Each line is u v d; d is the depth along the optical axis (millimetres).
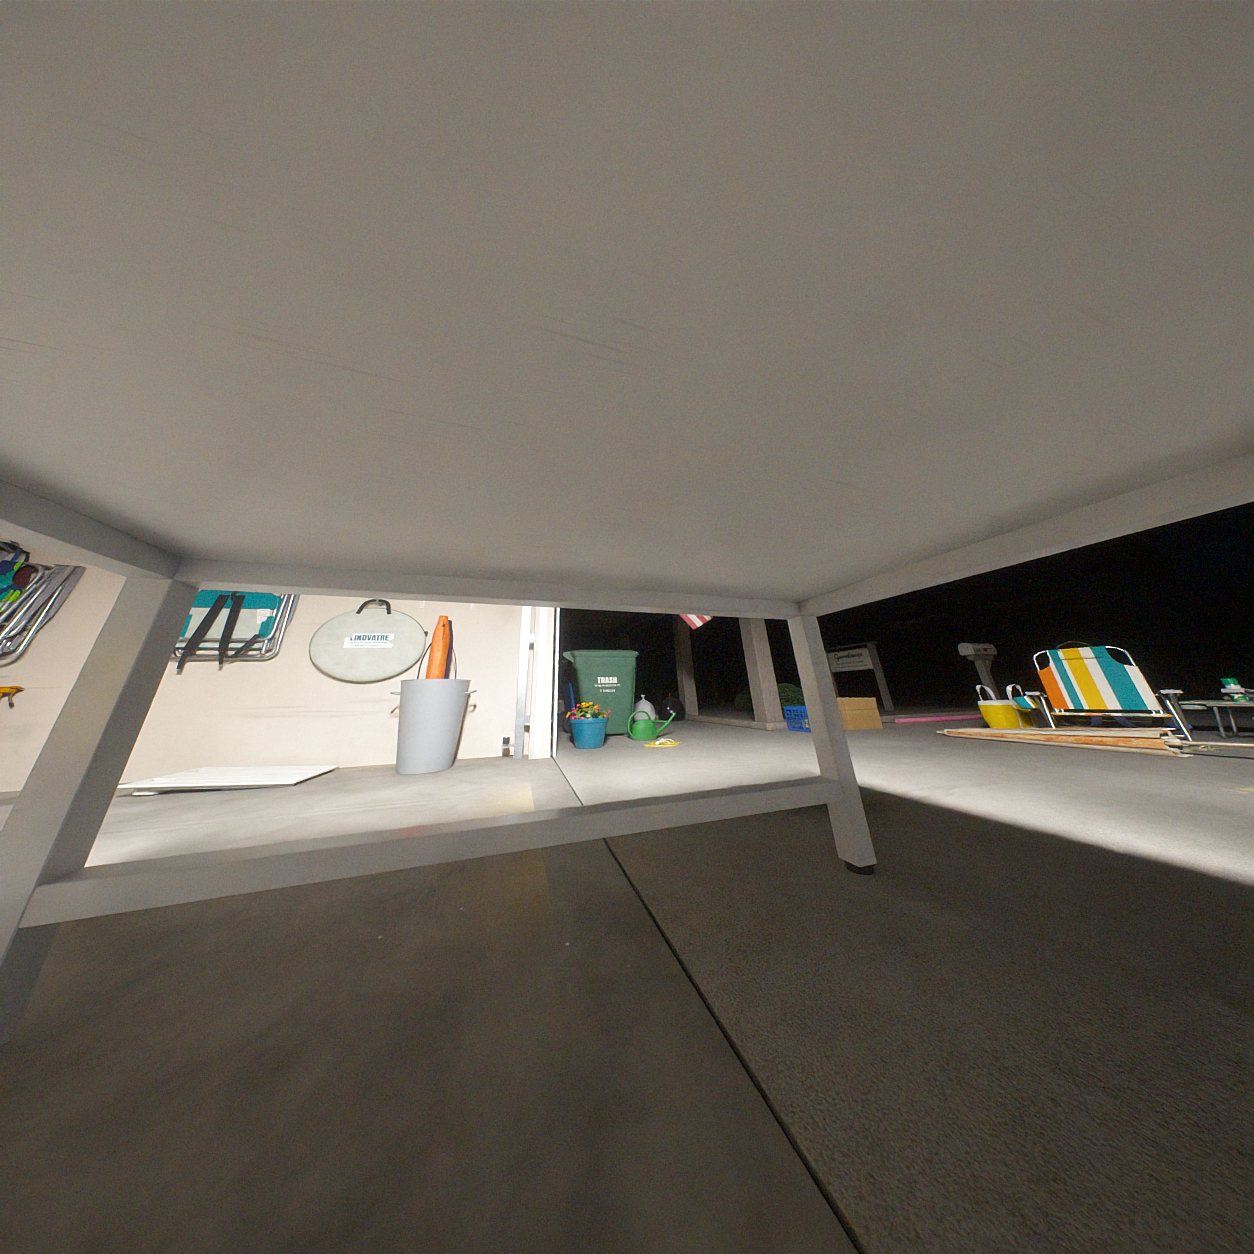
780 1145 284
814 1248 231
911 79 129
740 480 372
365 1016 409
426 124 137
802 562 615
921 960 472
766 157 147
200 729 1856
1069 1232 235
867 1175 265
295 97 130
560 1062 352
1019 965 460
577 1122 302
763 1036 374
